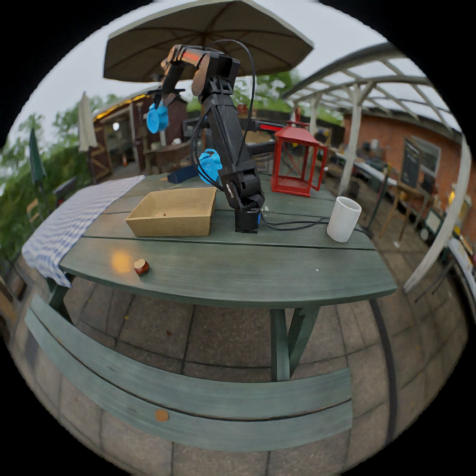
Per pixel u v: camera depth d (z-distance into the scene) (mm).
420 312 710
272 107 7509
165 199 467
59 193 2235
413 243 1537
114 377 294
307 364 700
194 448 288
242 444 182
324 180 3092
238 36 695
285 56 945
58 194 2256
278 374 390
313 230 407
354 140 1681
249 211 354
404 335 630
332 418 206
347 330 825
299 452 232
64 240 365
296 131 443
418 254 1335
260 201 363
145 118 3085
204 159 581
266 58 1132
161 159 2664
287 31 406
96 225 432
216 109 259
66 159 2395
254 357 765
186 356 754
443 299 644
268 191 589
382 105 1520
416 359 400
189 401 295
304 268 308
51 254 294
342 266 308
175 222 349
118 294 1024
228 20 351
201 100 268
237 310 1006
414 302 820
